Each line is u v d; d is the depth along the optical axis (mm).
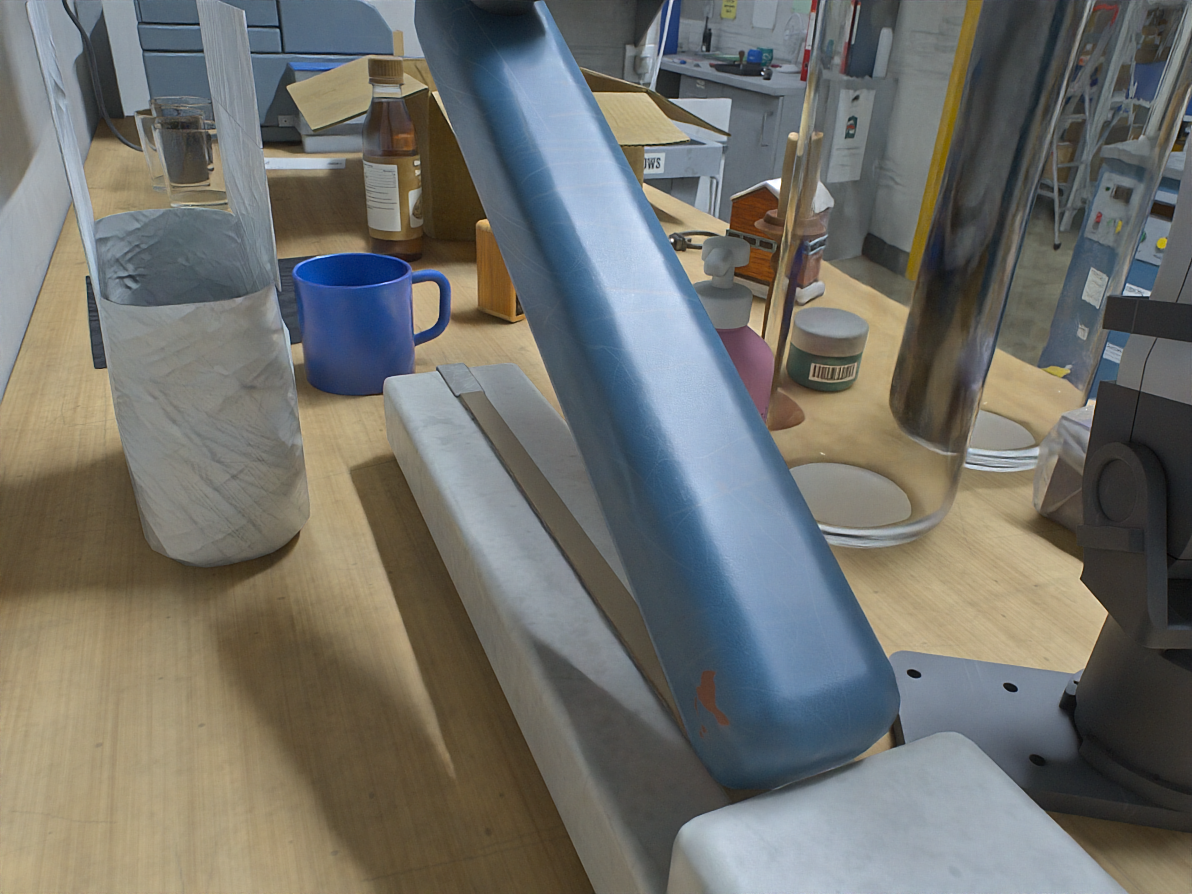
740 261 394
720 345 279
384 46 1400
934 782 220
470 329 739
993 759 338
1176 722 312
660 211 1143
